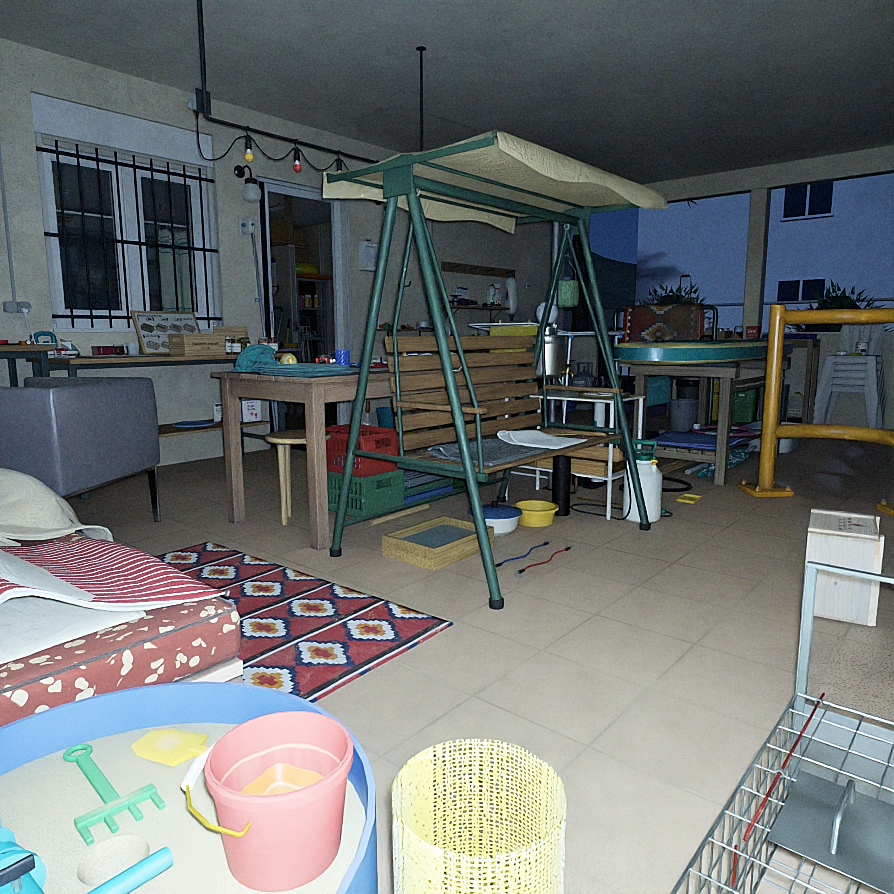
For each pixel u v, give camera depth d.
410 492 3.658
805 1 3.454
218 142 4.891
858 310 3.615
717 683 1.772
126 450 3.024
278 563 2.725
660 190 7.548
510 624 2.139
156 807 0.803
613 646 1.985
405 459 2.465
